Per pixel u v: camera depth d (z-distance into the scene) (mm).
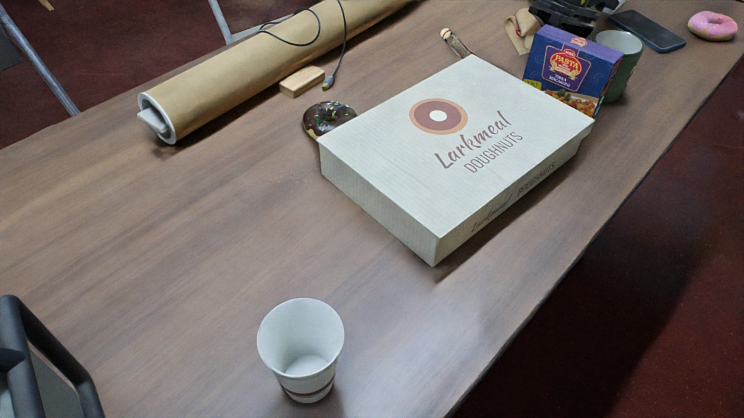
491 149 699
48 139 807
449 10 1103
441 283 634
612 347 1384
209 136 816
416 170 670
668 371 1339
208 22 2527
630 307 1468
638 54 818
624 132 834
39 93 2122
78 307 606
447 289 628
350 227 693
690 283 1525
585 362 1354
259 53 838
